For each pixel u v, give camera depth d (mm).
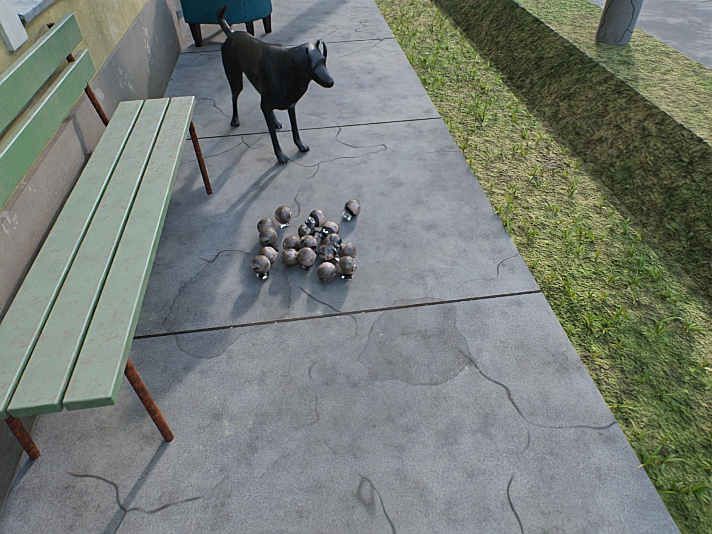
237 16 3786
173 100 2187
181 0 3759
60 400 1066
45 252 1423
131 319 1222
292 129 2631
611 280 1884
